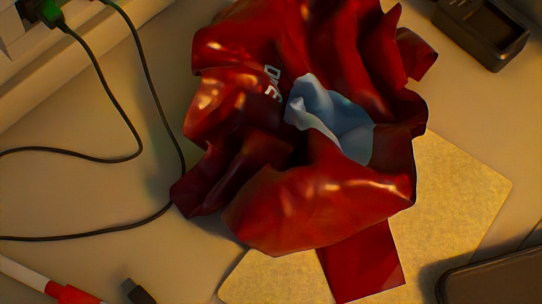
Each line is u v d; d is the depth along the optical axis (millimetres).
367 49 577
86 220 532
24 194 541
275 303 503
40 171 550
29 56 545
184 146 564
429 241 528
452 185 550
